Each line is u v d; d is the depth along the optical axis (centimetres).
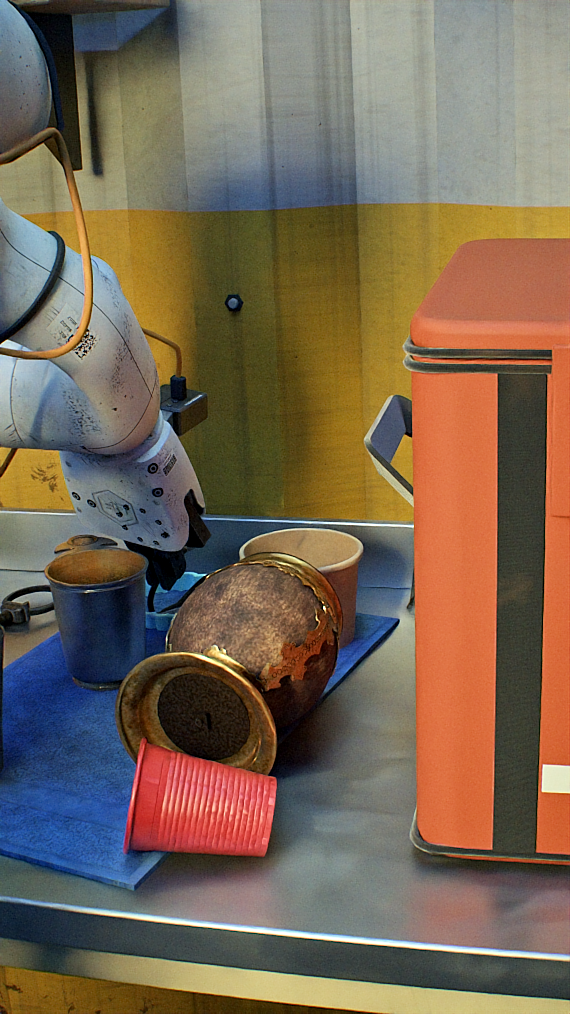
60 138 66.0
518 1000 73.8
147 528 103.4
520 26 103.5
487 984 70.4
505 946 70.0
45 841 81.2
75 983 146.1
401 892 75.4
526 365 67.2
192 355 119.0
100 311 78.7
